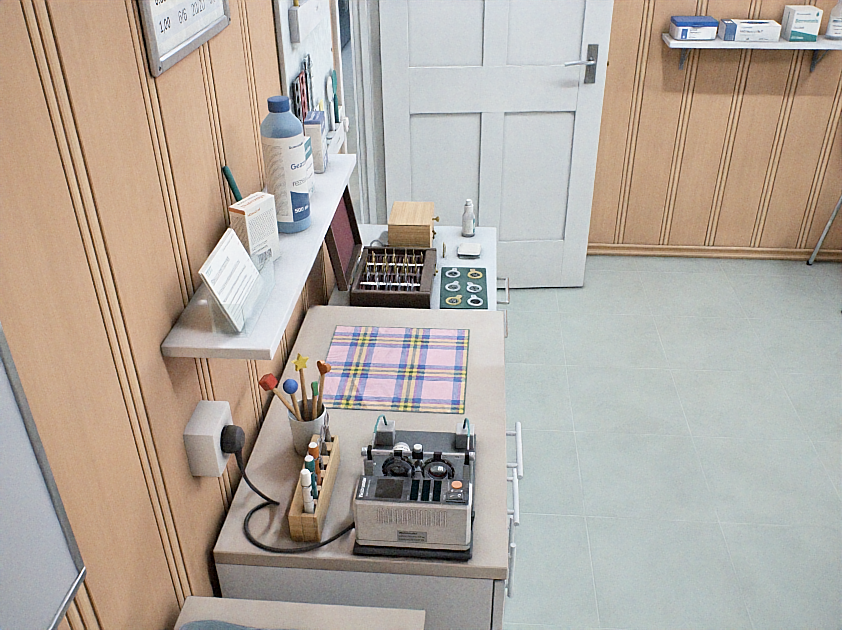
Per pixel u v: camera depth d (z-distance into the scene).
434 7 2.951
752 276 3.664
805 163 3.557
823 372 3.009
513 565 1.675
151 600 1.039
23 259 0.724
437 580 1.223
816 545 2.280
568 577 2.195
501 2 2.935
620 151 3.598
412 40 3.012
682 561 2.237
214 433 1.136
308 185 1.441
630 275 3.685
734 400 2.868
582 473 2.551
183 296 1.122
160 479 1.057
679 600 2.124
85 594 0.861
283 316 1.100
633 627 2.053
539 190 3.349
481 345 1.717
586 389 2.935
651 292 3.547
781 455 2.612
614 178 3.668
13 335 0.712
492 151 3.239
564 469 2.568
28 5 0.717
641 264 3.777
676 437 2.697
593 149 3.244
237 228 1.176
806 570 2.203
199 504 1.211
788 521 2.361
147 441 1.012
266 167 1.278
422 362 1.662
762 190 3.643
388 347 1.712
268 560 1.230
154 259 1.015
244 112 1.372
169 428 1.083
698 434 2.709
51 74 0.763
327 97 2.012
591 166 3.283
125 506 0.953
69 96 0.797
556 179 3.324
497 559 1.210
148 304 1.001
